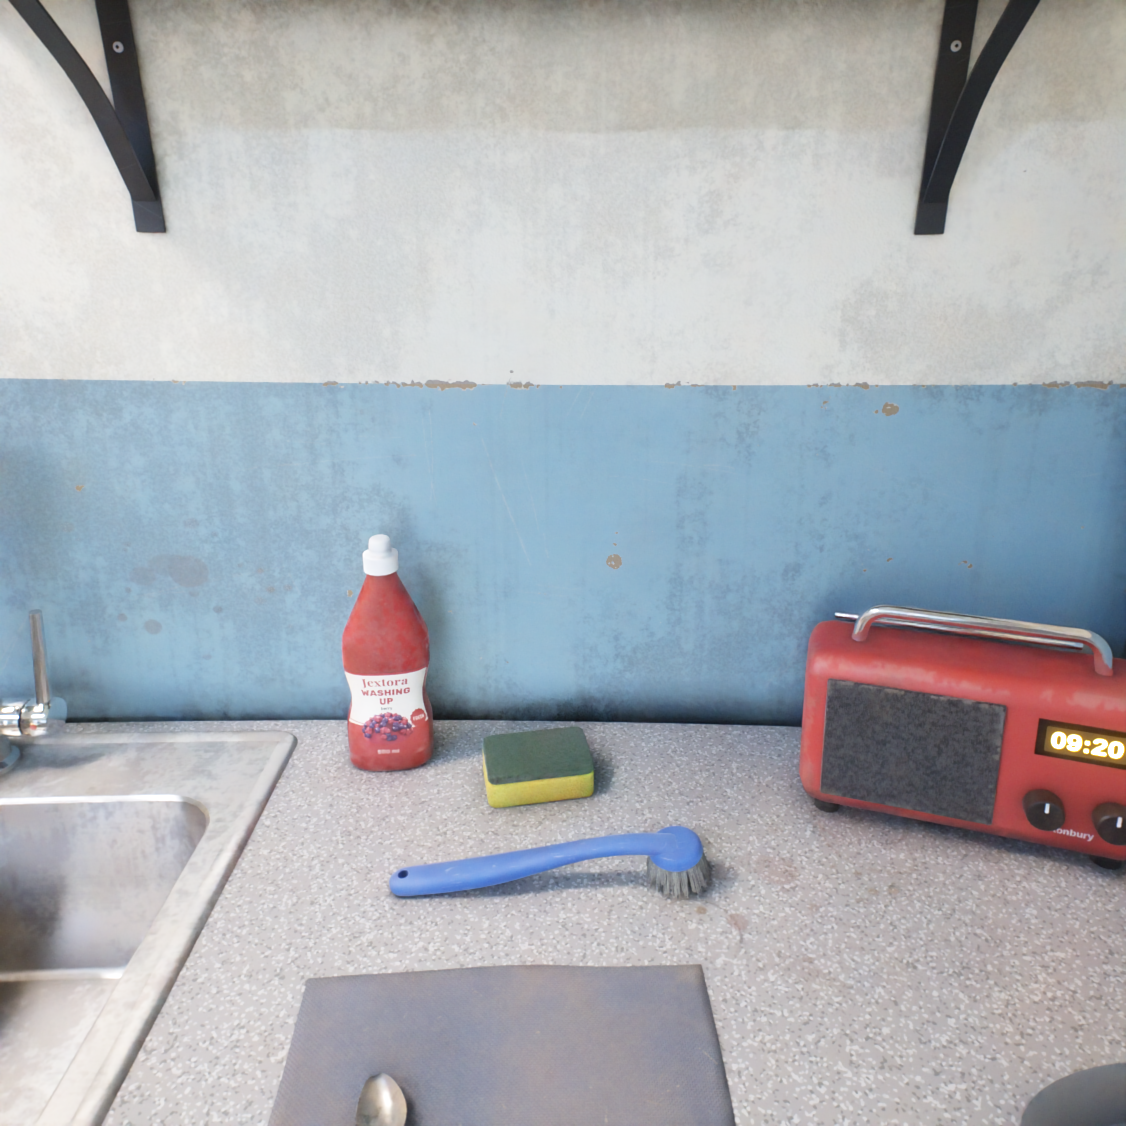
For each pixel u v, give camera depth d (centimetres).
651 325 89.4
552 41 82.2
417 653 90.8
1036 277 87.1
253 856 84.1
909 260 86.9
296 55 83.3
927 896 79.8
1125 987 72.7
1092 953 75.3
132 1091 65.4
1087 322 88.2
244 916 78.1
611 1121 62.6
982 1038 68.4
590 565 97.3
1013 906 79.2
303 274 89.0
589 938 75.4
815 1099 64.1
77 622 100.9
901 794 84.5
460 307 89.4
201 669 102.3
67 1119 63.7
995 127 83.4
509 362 90.9
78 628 101.1
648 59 82.4
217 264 89.0
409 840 85.4
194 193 87.1
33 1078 86.5
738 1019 69.2
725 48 82.0
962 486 93.4
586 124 84.1
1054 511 93.9
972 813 83.3
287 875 82.0
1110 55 81.6
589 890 79.8
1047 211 85.4
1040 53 81.6
